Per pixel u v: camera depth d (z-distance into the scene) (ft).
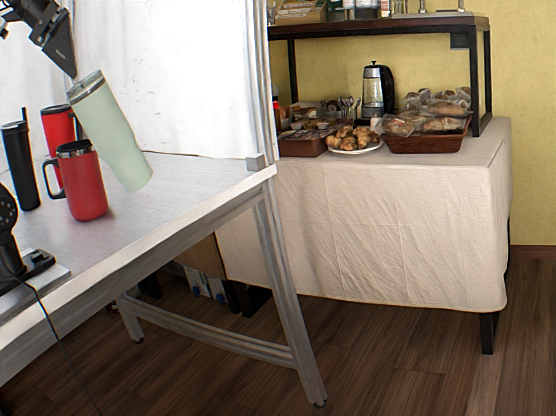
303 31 5.485
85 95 1.512
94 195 1.969
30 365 2.418
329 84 6.982
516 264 7.036
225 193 2.745
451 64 6.803
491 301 4.609
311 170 4.524
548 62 6.707
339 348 4.754
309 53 6.919
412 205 4.506
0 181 2.116
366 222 4.579
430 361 4.679
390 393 4.091
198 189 2.705
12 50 2.537
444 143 4.773
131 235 1.882
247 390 3.727
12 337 0.786
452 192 4.453
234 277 4.889
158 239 2.027
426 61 6.819
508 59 6.737
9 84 2.521
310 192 4.570
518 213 7.134
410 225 4.546
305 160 4.528
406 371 4.474
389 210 4.534
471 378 4.421
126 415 2.666
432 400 4.041
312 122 5.524
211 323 4.763
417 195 4.483
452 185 4.440
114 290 1.616
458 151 4.935
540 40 6.661
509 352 4.890
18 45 2.613
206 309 5.044
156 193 2.540
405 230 4.561
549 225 7.136
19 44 2.626
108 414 2.535
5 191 1.073
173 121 3.508
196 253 4.910
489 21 6.661
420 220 4.529
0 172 2.296
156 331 4.257
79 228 1.801
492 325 4.879
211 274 4.941
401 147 4.767
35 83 2.923
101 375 3.047
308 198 4.584
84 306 1.377
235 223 4.733
